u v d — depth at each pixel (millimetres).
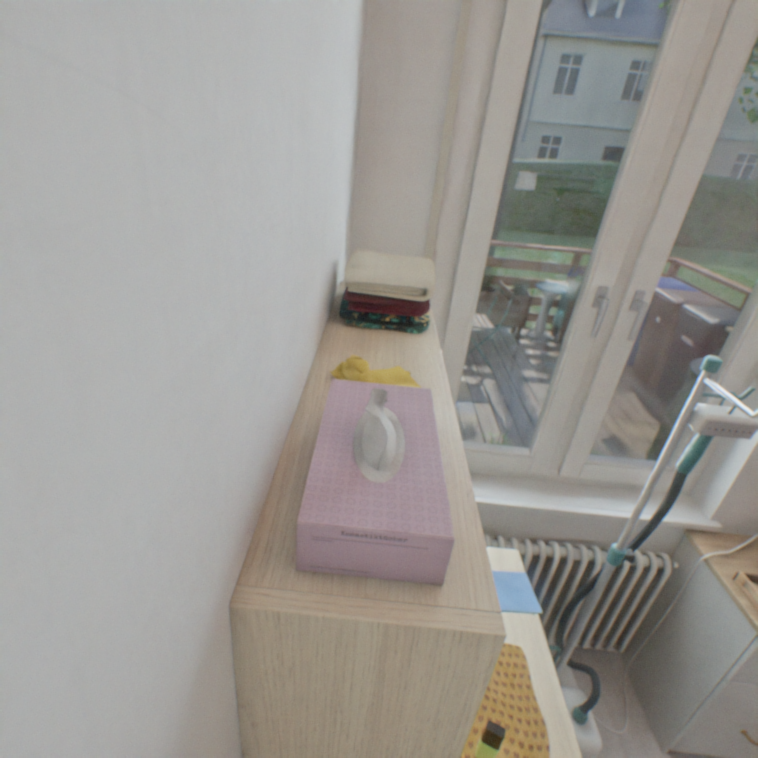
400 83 1114
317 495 365
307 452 496
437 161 1190
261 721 407
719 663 1513
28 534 119
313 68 454
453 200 1232
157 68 159
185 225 195
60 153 116
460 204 1358
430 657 348
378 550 347
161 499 199
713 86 1172
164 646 219
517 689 1134
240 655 361
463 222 1382
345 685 372
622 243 1364
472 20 1049
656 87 1181
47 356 119
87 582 148
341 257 1031
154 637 206
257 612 334
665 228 1338
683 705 1650
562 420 1664
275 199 352
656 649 1819
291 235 429
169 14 164
